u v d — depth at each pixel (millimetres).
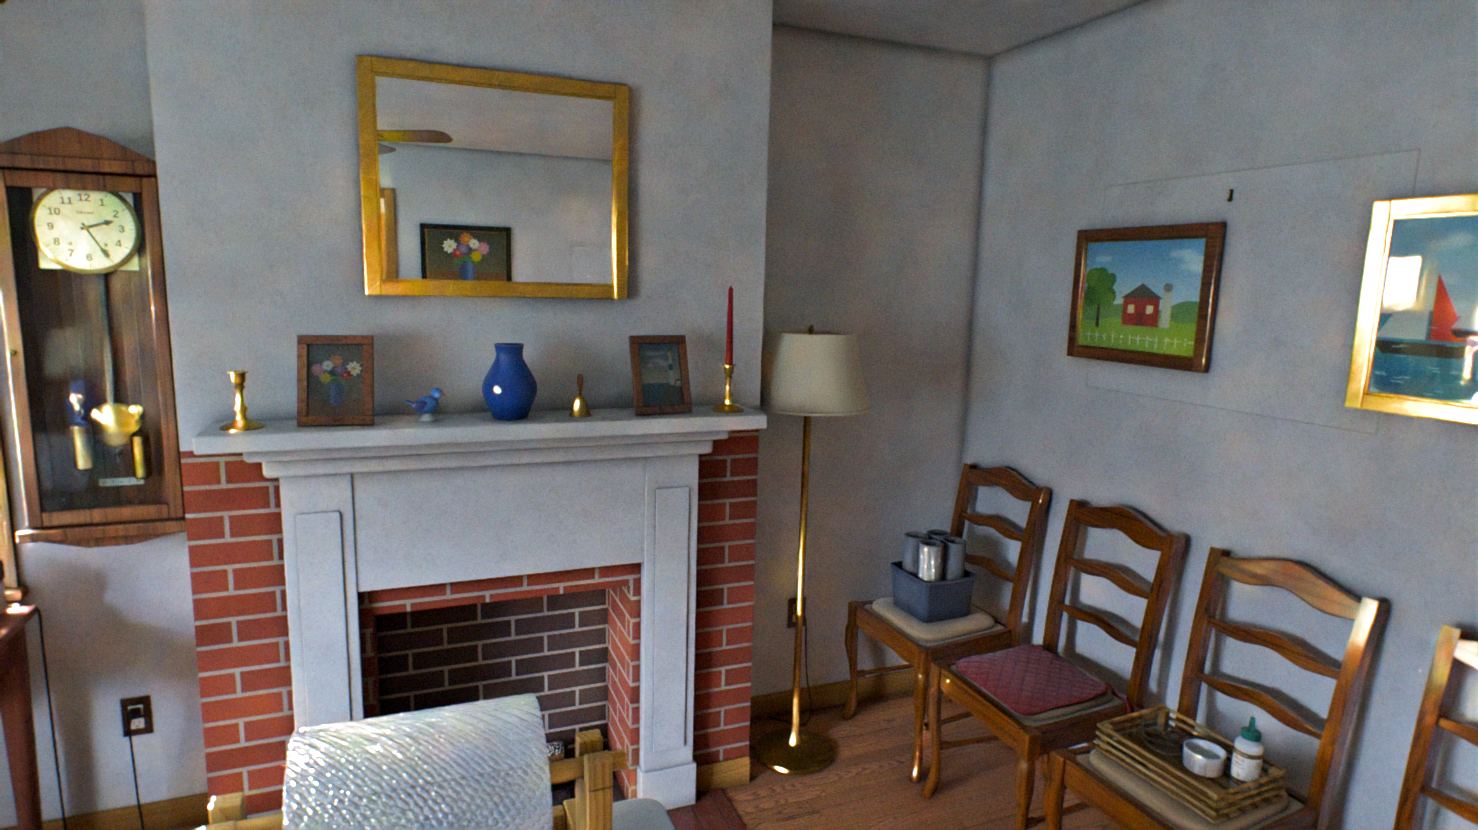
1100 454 2617
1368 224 1873
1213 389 2245
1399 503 1835
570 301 2257
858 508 3125
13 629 2012
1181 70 2301
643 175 2276
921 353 3120
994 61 3010
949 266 3105
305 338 1950
